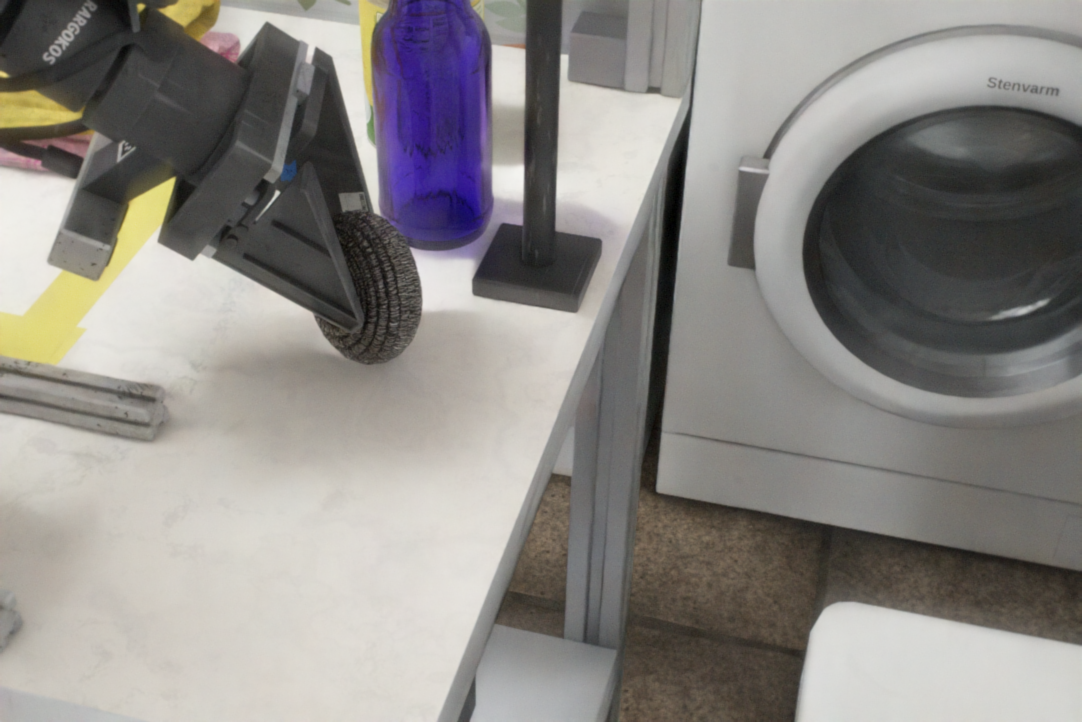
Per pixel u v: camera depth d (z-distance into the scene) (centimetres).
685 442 172.5
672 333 163.0
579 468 118.9
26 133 70.4
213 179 64.0
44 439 71.0
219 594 63.5
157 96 64.0
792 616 165.9
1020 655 52.4
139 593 63.4
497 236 83.2
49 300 79.6
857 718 50.1
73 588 63.6
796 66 139.9
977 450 162.6
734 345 161.9
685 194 151.7
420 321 78.9
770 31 138.4
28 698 59.5
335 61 101.7
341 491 68.6
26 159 89.4
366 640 61.7
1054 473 161.9
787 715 155.3
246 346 76.9
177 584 63.9
